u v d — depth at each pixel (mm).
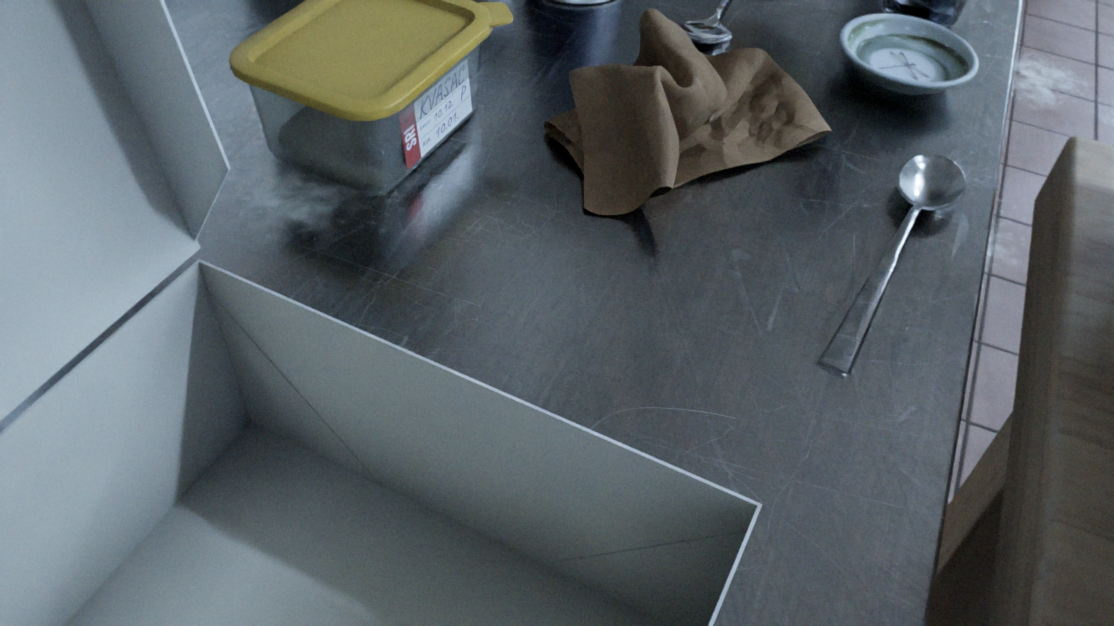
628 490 302
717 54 598
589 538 335
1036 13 2609
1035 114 2234
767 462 407
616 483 303
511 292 472
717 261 497
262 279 469
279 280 469
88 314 298
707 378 439
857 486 401
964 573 711
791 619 356
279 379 366
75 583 335
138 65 278
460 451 337
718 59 594
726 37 653
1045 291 498
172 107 284
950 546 715
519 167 544
